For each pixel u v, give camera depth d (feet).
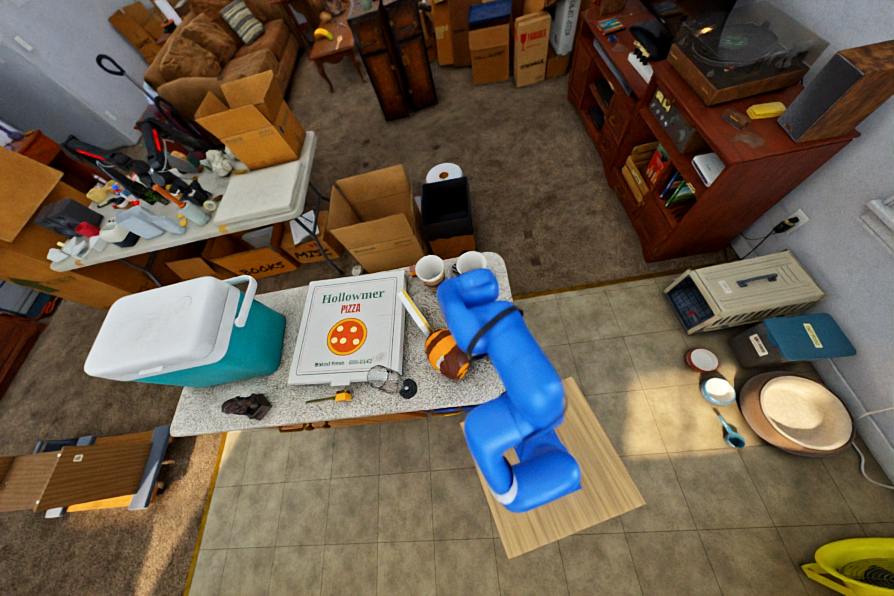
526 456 2.351
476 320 1.466
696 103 4.076
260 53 10.806
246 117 4.804
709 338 4.960
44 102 11.605
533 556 4.201
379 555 4.587
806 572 3.519
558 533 2.288
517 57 8.469
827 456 3.815
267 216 5.073
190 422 2.966
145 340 2.301
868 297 3.738
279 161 5.654
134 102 13.550
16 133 9.278
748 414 4.228
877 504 3.729
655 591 3.799
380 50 7.902
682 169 4.471
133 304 2.521
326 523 4.937
